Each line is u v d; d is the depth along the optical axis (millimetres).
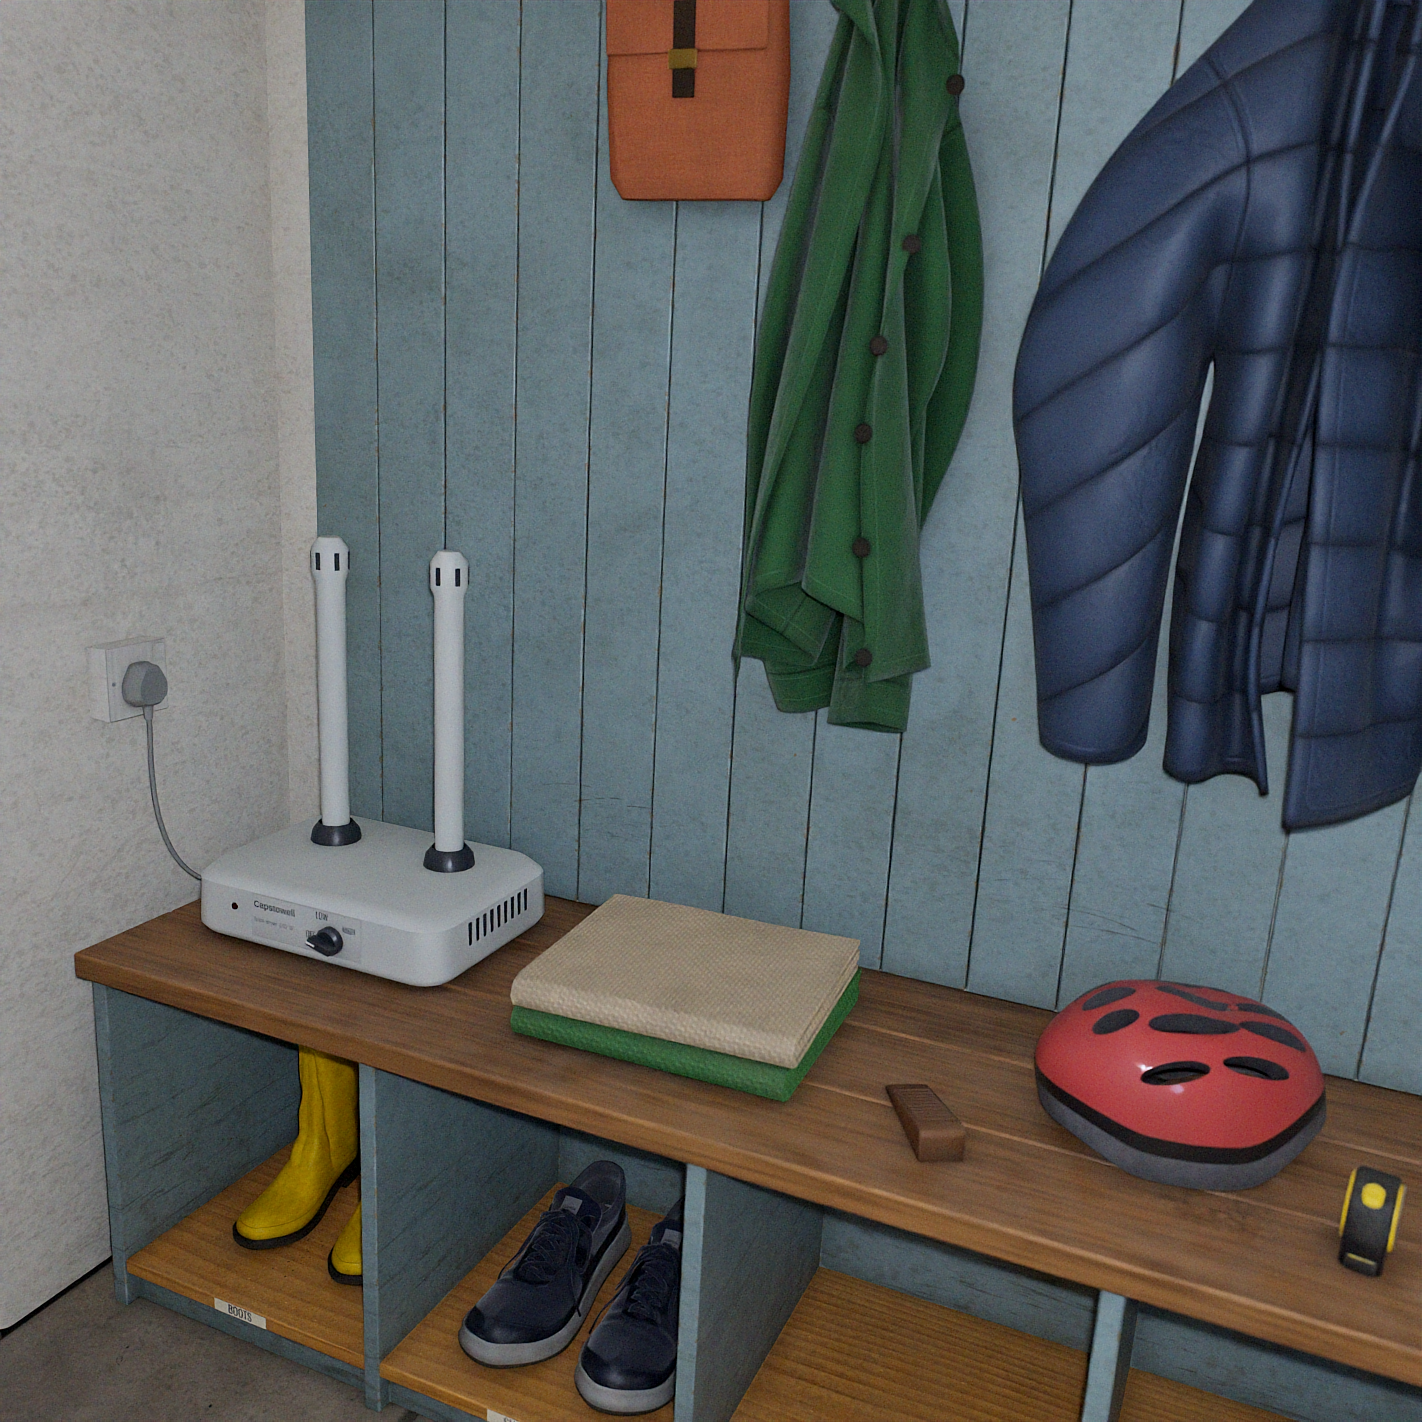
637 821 1608
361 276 1604
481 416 1578
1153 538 1153
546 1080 1253
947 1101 1255
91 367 1447
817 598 1255
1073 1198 1114
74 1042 1563
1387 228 1055
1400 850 1270
